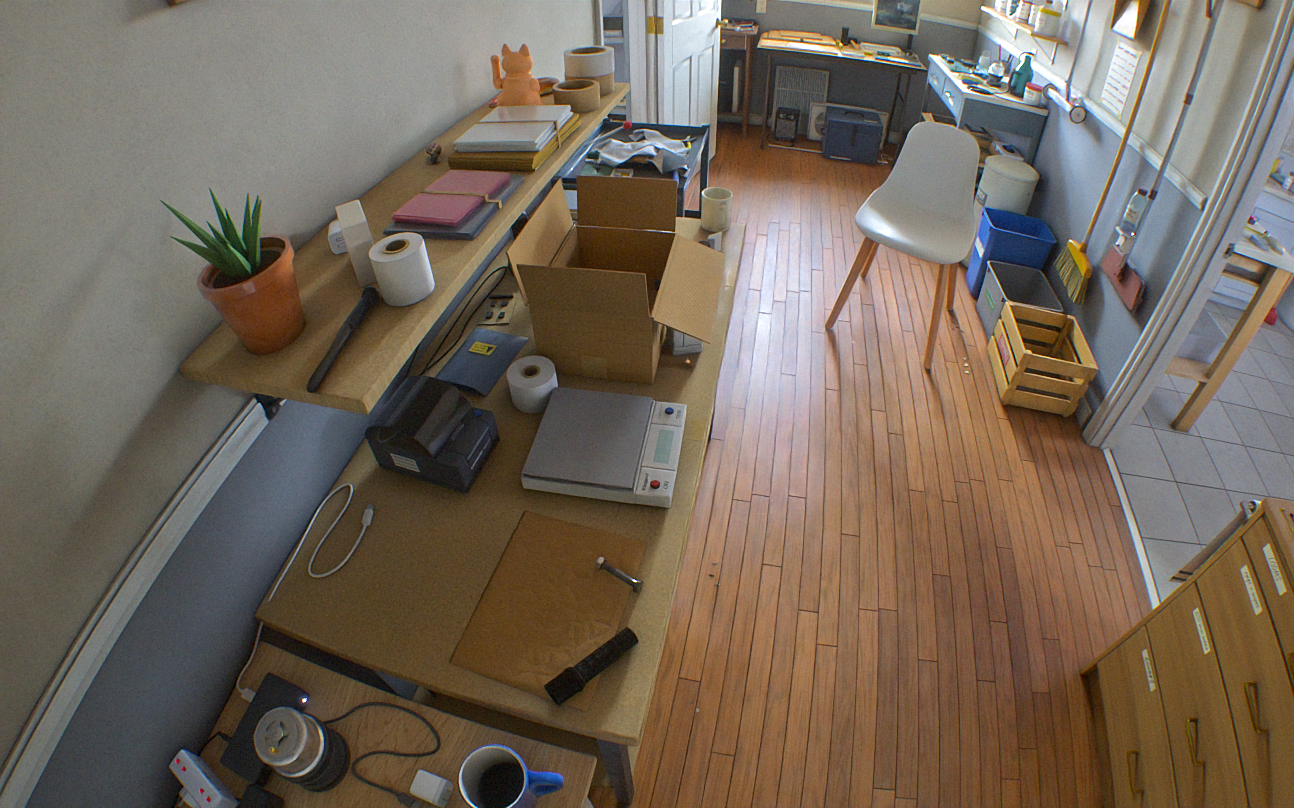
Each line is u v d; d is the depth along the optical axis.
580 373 1.110
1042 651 1.433
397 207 0.847
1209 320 2.601
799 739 1.340
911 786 1.224
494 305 1.281
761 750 1.327
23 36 0.311
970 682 1.399
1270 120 1.005
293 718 0.586
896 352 2.386
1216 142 1.229
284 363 0.588
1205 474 1.827
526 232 1.016
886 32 3.662
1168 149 1.423
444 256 0.728
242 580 0.739
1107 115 1.868
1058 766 1.194
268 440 0.775
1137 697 1.081
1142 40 1.559
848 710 1.383
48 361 0.423
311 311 0.656
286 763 0.552
